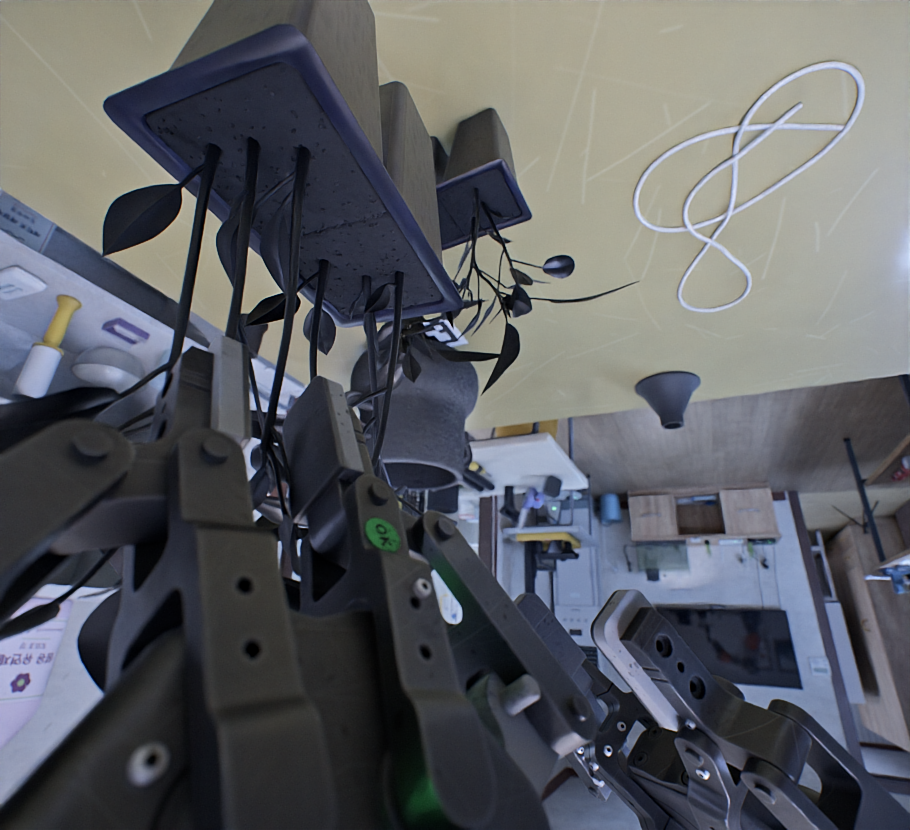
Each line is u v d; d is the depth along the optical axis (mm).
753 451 3368
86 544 80
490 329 791
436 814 62
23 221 1054
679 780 169
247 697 58
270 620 67
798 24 383
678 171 509
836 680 3601
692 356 838
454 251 632
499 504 3609
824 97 433
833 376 878
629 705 205
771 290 673
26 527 60
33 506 63
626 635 149
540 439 1669
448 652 85
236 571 69
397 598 86
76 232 632
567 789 3713
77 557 1114
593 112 455
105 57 430
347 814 62
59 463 69
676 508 4496
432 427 745
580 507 4580
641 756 188
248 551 73
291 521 130
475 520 3862
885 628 4510
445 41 406
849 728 3476
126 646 77
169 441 91
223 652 60
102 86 454
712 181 518
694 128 465
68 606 928
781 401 2658
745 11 377
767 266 630
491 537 3407
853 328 744
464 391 795
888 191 519
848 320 726
